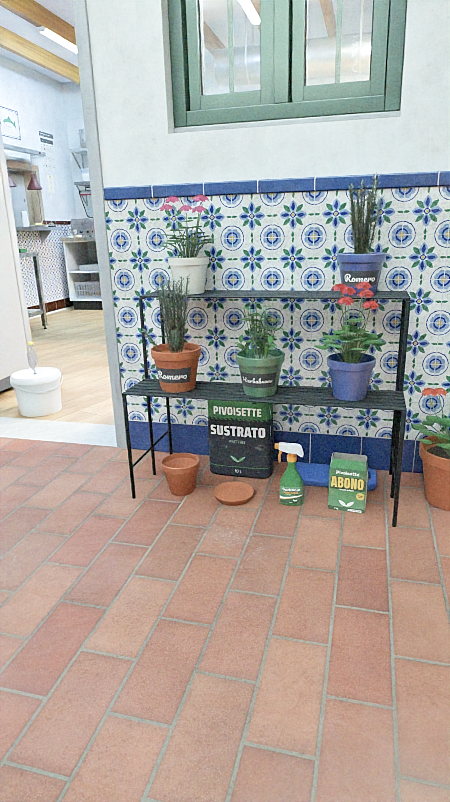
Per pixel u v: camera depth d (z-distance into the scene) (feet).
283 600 4.413
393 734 3.215
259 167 5.976
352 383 5.201
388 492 6.158
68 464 7.130
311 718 3.338
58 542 5.328
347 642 3.946
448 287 5.847
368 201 5.406
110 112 6.195
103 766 3.066
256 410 6.278
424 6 5.118
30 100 18.916
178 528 5.527
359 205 5.498
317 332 6.377
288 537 5.314
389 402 5.261
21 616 4.301
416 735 3.204
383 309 6.098
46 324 17.388
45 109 19.805
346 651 3.862
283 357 5.441
